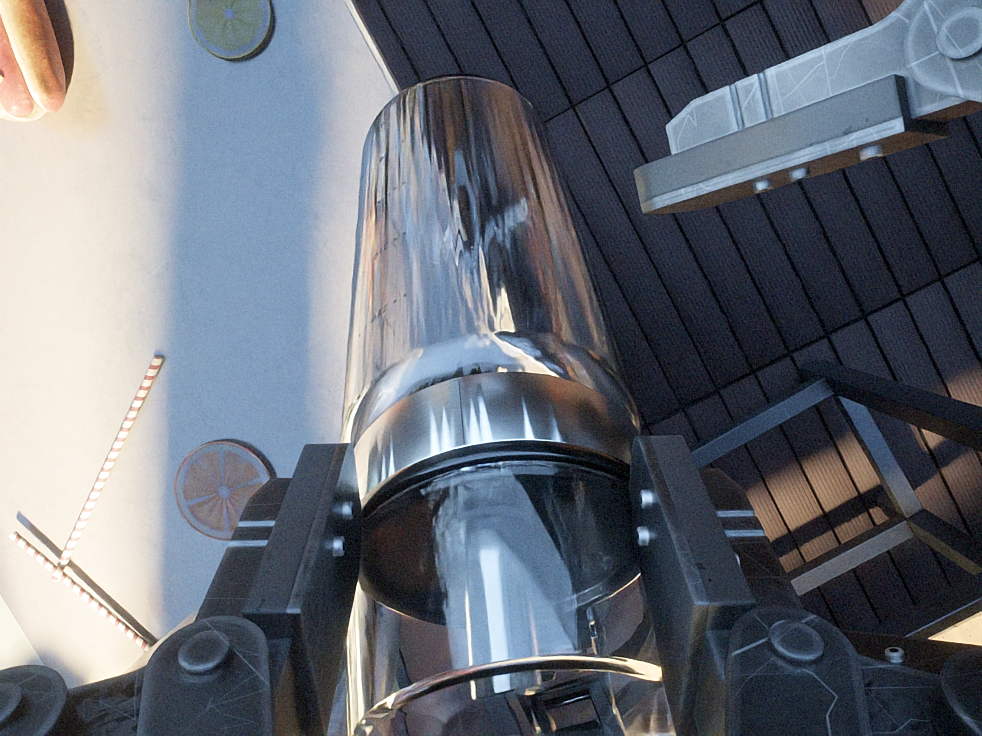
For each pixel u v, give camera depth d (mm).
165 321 555
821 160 97
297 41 522
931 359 1427
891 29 89
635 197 1413
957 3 80
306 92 526
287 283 545
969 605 618
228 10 516
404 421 130
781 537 1482
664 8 1366
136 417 567
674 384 1455
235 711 71
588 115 1399
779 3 1351
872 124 89
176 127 536
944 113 92
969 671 73
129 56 531
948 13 81
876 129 89
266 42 524
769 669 73
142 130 537
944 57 82
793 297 1419
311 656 88
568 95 1400
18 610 595
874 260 1400
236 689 73
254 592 86
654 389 1458
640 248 1424
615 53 1381
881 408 1121
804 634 75
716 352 1442
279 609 84
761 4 1364
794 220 1400
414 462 122
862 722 68
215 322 553
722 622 84
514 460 117
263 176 536
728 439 1324
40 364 566
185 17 525
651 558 105
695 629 85
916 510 1319
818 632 77
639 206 1415
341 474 108
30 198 549
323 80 525
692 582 86
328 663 97
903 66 89
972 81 81
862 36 91
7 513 584
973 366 1415
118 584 586
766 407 1327
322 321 548
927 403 990
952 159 1367
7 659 602
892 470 1312
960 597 635
